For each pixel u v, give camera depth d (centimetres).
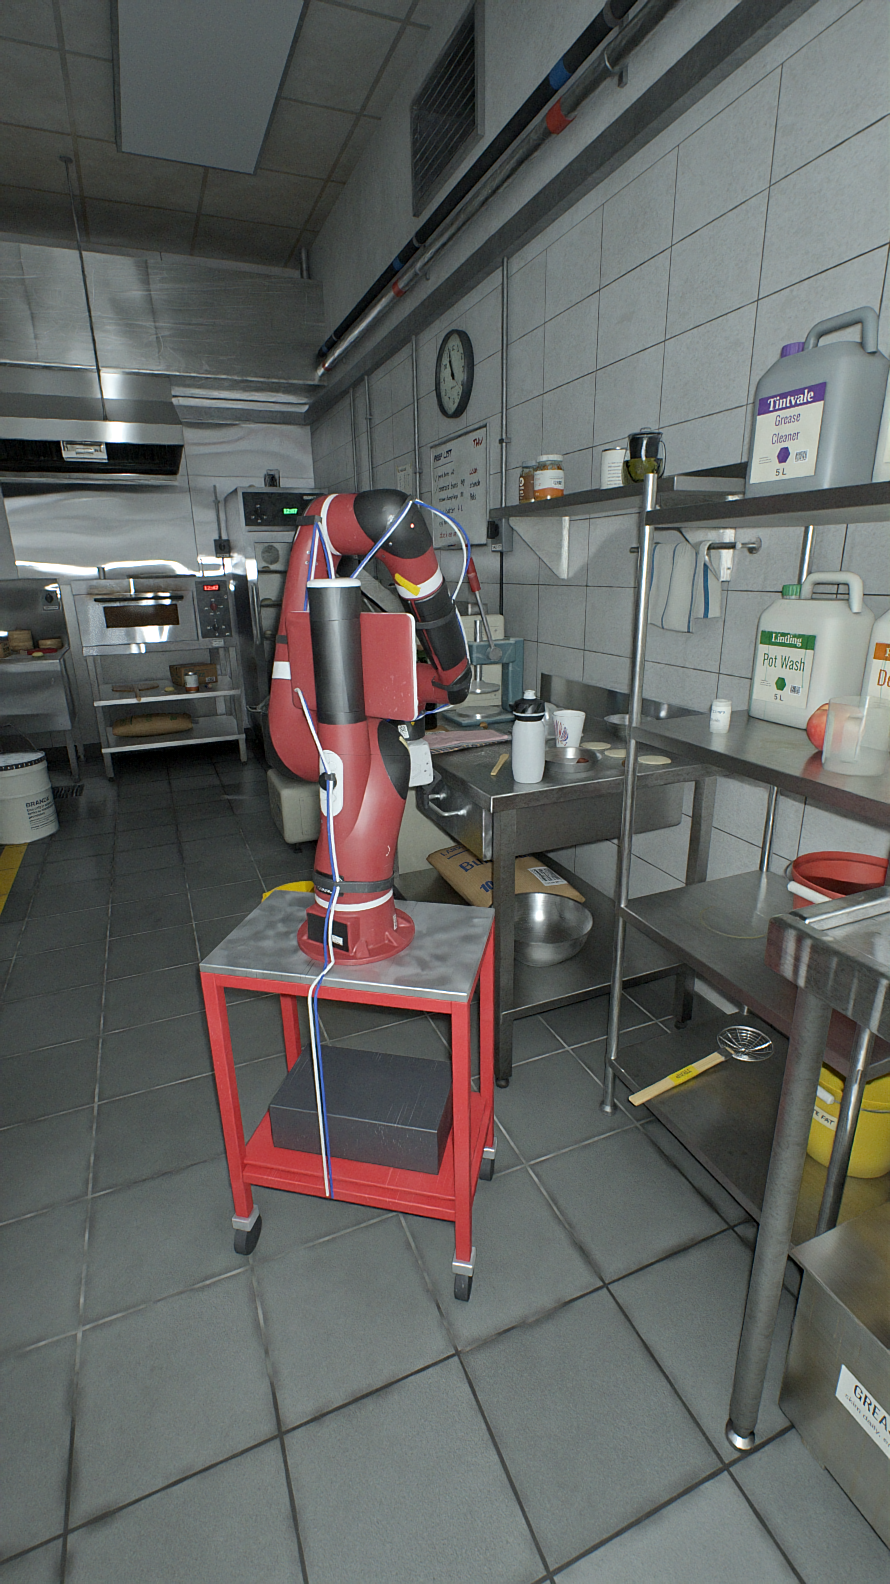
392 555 122.0
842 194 131.2
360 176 350.8
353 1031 202.5
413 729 158.7
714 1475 102.6
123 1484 103.1
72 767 448.5
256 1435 108.6
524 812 161.9
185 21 251.9
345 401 423.0
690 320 168.9
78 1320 125.9
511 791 153.2
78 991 225.0
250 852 332.4
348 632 106.1
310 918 120.3
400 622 104.5
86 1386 115.7
